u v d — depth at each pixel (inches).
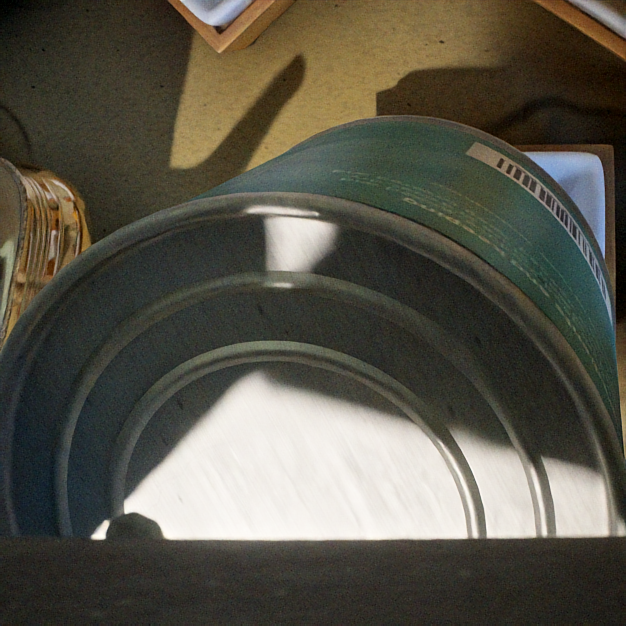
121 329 4.40
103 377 4.54
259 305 4.23
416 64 18.97
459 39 18.76
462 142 6.16
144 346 4.43
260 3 18.31
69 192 18.07
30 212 17.01
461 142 6.14
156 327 4.38
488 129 18.59
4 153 21.29
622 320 17.93
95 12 20.77
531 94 18.40
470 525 4.35
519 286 4.03
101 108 20.69
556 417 4.10
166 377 4.45
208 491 4.62
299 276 4.13
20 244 16.50
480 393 4.14
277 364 4.31
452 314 4.04
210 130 20.05
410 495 4.39
